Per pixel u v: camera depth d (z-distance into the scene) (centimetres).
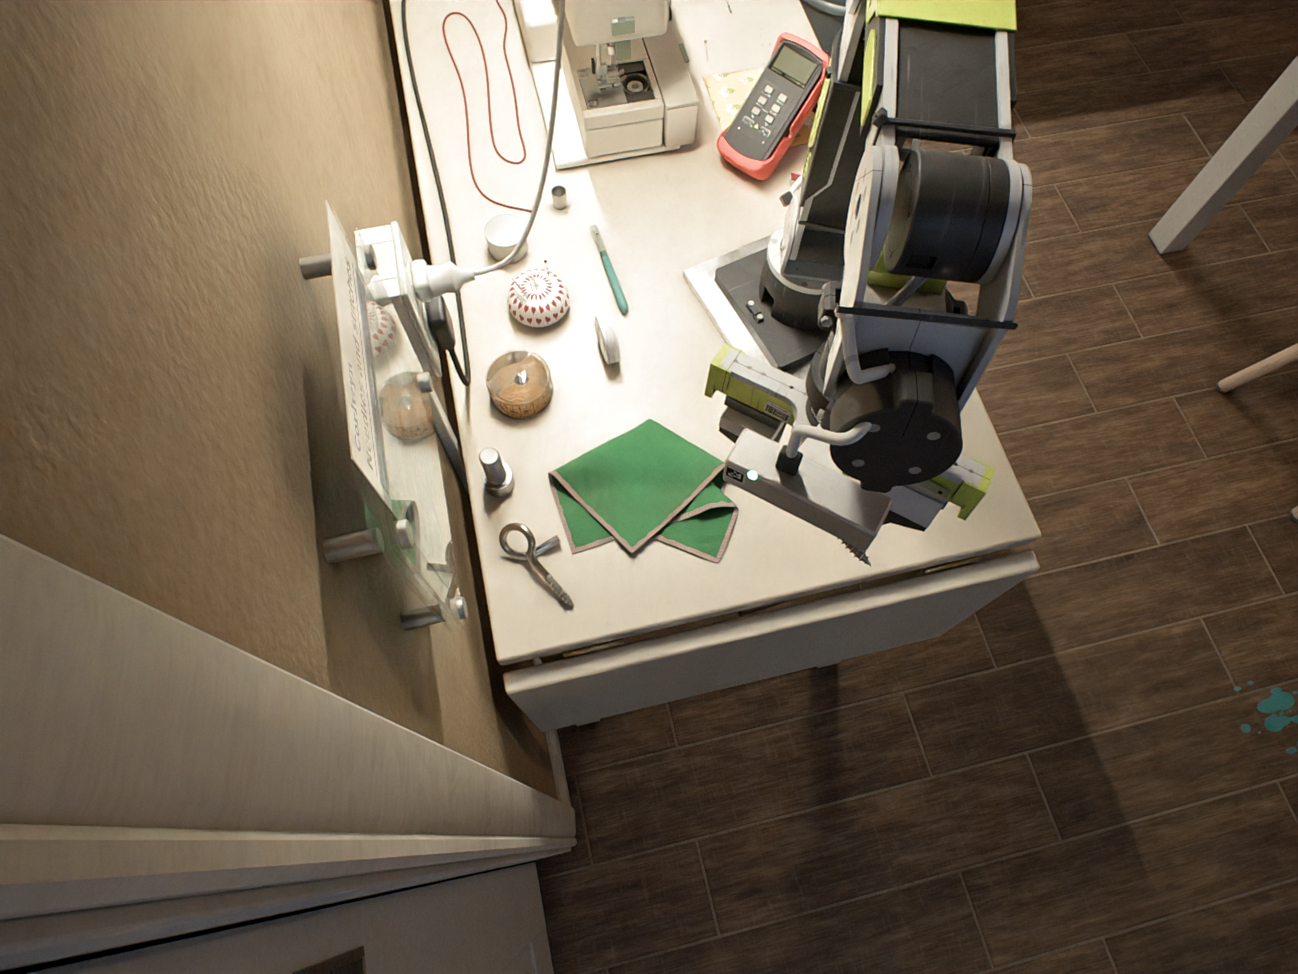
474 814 52.5
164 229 27.1
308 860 25.3
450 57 105.3
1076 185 195.5
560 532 79.8
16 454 17.2
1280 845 138.1
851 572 78.6
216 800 20.2
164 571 22.4
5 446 16.9
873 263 37.5
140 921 18.1
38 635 14.4
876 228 35.8
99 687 16.0
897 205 38.8
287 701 24.8
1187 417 170.8
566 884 134.3
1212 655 150.9
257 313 34.8
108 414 21.2
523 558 78.1
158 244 26.4
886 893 134.4
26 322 18.5
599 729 144.1
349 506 43.0
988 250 35.9
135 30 28.0
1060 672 149.3
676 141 97.1
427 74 104.0
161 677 18.1
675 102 92.5
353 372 36.4
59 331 19.8
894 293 41.9
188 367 26.7
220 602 25.4
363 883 32.9
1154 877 135.9
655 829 137.8
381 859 32.6
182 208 29.0
